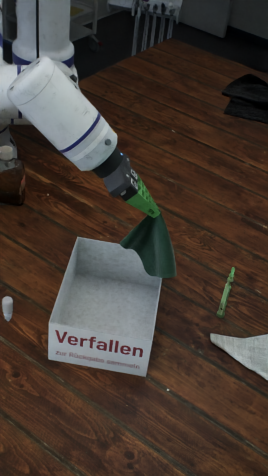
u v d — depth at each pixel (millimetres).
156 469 1069
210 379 1228
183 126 1989
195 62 2376
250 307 1393
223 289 1429
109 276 1413
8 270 1406
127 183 1100
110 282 1407
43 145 1820
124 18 5061
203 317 1355
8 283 1375
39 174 1706
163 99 2117
